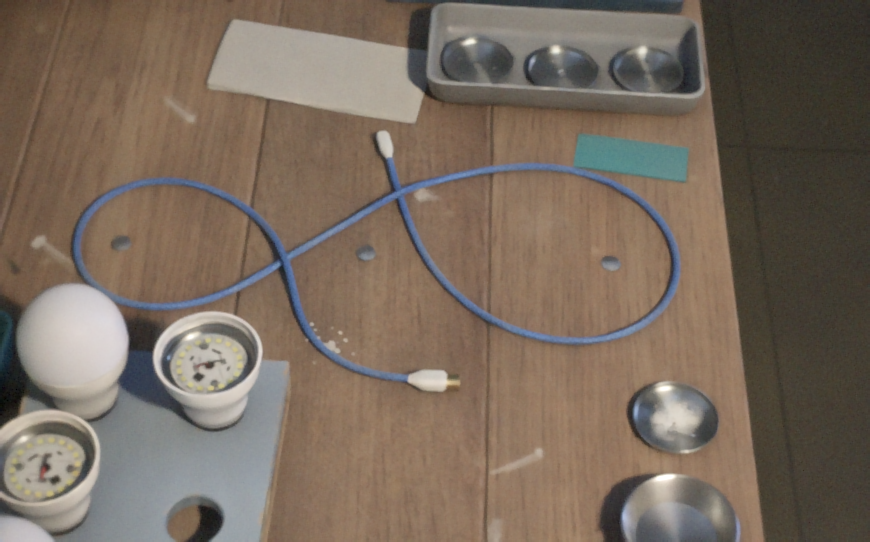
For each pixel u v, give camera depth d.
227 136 1.023
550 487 0.851
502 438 0.872
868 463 1.849
